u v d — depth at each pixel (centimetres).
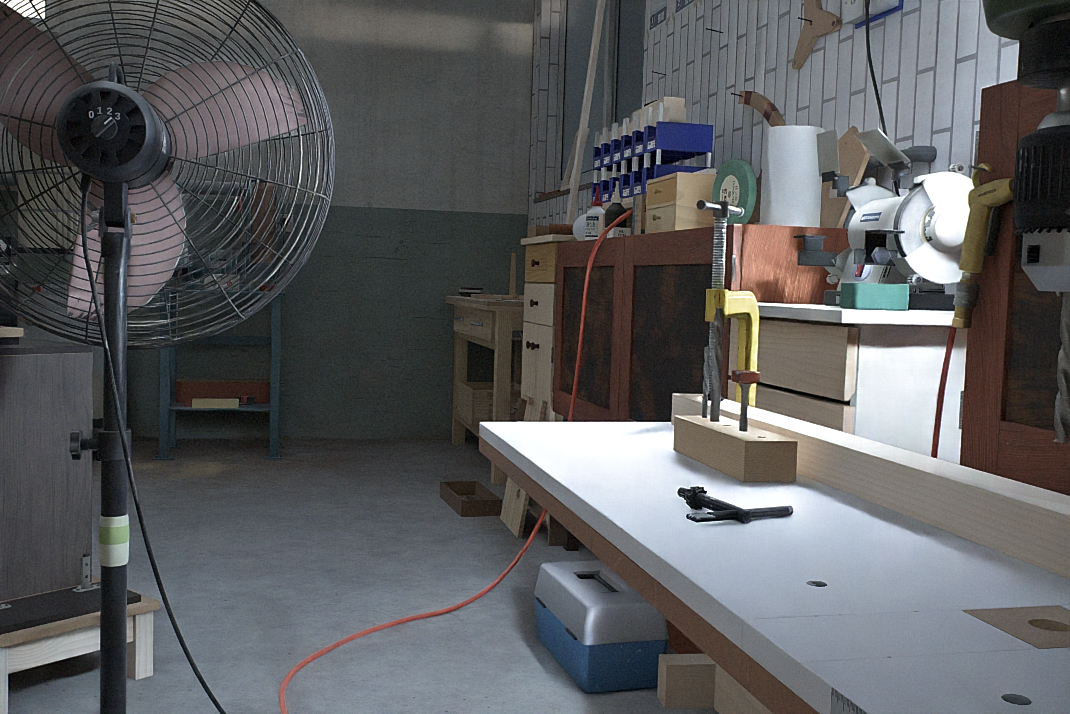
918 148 211.4
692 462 101.3
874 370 159.4
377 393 551.7
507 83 555.7
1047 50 51.0
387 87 541.7
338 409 547.7
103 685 161.5
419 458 501.8
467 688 221.4
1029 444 125.4
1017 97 128.4
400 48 541.8
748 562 65.0
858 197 190.3
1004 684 45.9
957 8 205.8
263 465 470.6
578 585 234.3
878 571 63.9
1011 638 52.1
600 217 311.7
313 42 531.8
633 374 262.4
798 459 96.7
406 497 411.8
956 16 206.0
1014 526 68.2
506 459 110.2
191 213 186.3
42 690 213.3
